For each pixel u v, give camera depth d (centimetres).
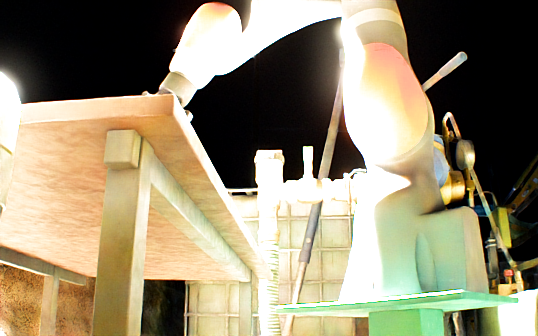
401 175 86.0
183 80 104.0
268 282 148.5
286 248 258.5
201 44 104.0
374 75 83.7
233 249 86.7
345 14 100.4
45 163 45.2
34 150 41.9
